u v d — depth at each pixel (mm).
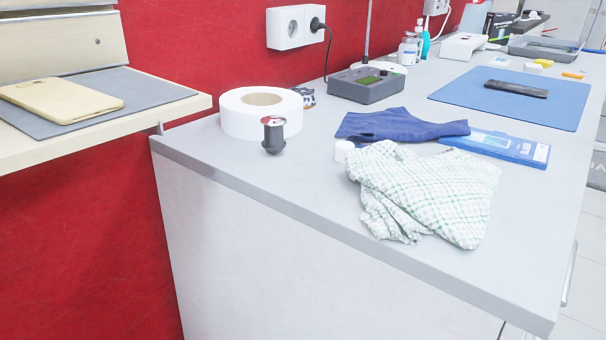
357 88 876
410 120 795
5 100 434
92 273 688
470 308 417
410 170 533
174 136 693
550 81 1123
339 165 622
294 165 616
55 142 362
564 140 751
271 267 612
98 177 640
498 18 1535
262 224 584
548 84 1094
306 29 892
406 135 696
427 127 765
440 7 1527
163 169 700
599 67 1324
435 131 705
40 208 581
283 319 648
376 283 487
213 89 779
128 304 777
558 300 389
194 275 786
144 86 505
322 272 542
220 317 787
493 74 1168
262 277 638
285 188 554
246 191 576
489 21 1556
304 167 612
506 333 403
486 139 708
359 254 486
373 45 1266
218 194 624
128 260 743
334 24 1050
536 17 2330
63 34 515
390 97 941
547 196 565
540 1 2891
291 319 634
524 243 467
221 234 665
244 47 811
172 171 684
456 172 532
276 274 611
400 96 951
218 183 613
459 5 1831
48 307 641
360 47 1202
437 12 1518
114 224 693
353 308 531
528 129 794
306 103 831
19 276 588
